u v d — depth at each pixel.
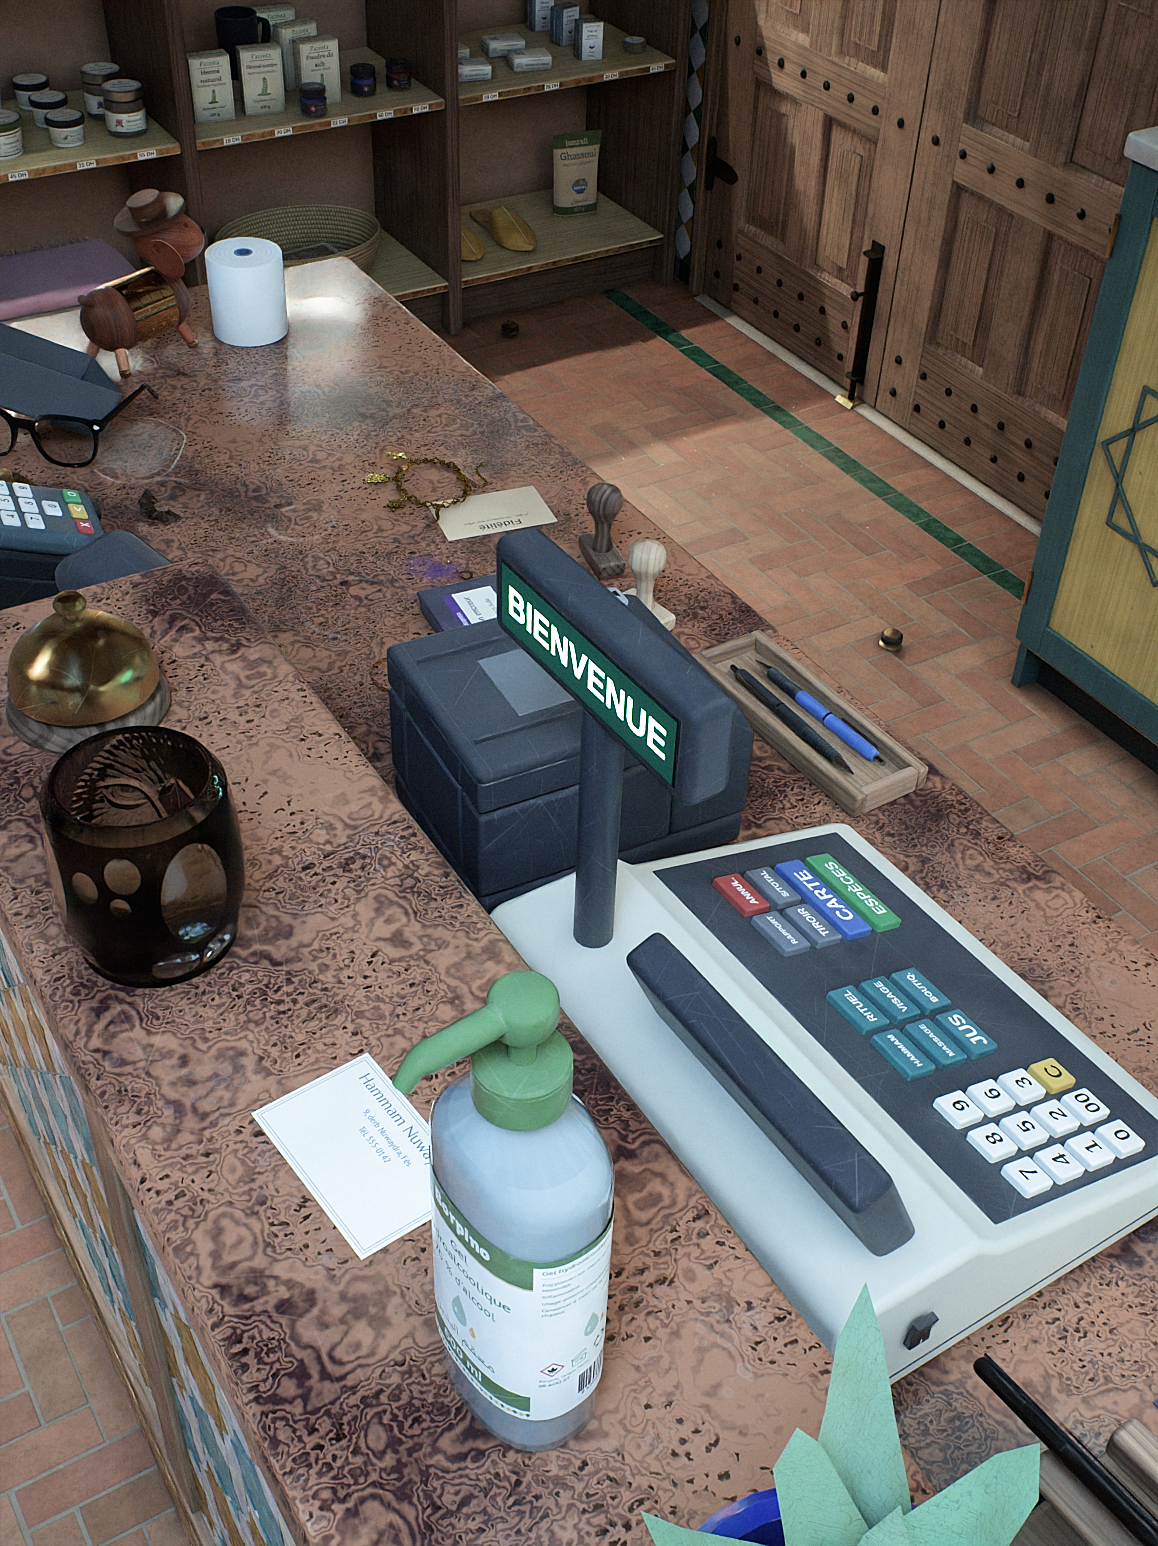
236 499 1.433
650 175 3.838
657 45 3.660
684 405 3.510
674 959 0.836
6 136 3.047
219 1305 0.628
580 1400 0.576
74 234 3.520
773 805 1.157
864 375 3.493
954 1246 0.786
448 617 1.283
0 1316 1.874
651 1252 0.651
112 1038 0.723
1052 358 3.036
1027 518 3.204
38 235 3.483
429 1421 0.596
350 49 3.602
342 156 3.730
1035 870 1.116
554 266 3.758
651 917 0.941
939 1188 0.818
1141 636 2.509
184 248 1.570
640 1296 0.637
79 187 3.471
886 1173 0.742
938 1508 0.440
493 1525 0.569
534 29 3.725
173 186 3.279
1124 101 2.727
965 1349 0.849
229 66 3.206
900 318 3.345
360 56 3.568
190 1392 1.359
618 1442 0.593
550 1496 0.577
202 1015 0.734
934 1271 0.777
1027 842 2.519
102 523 1.397
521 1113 0.493
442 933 0.776
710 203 3.769
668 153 3.751
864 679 2.813
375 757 1.182
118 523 1.398
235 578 1.343
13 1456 1.752
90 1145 1.426
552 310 3.827
